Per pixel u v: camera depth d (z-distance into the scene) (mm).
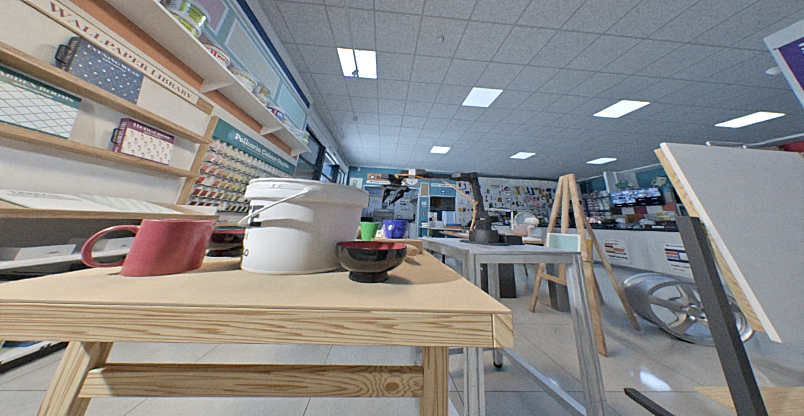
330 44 2959
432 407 254
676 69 3109
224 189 2215
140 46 1427
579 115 4475
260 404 740
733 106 3919
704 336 1335
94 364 248
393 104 4395
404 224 725
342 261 277
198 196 1916
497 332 204
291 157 3786
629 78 3336
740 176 824
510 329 206
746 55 2815
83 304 188
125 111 1329
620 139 5532
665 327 1362
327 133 5757
